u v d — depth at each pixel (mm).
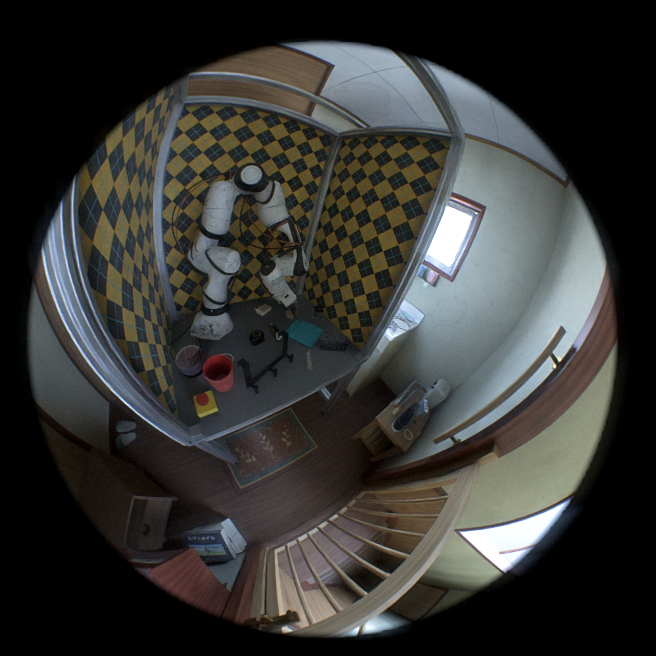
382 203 510
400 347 1317
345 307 854
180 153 192
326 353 771
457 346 944
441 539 117
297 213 737
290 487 786
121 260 154
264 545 426
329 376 677
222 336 676
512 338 526
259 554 328
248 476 762
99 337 77
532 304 401
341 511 648
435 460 448
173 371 473
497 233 493
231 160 355
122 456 382
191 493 523
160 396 295
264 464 856
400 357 1376
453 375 999
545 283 282
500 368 504
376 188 496
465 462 319
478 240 622
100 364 83
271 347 712
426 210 397
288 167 513
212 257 446
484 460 257
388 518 721
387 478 690
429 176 320
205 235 403
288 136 374
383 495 737
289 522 596
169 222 381
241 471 772
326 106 209
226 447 705
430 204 376
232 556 229
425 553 102
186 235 475
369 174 483
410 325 1083
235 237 640
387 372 1529
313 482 844
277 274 595
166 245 434
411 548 537
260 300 959
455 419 619
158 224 333
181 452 693
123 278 174
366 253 660
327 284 910
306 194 677
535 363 192
